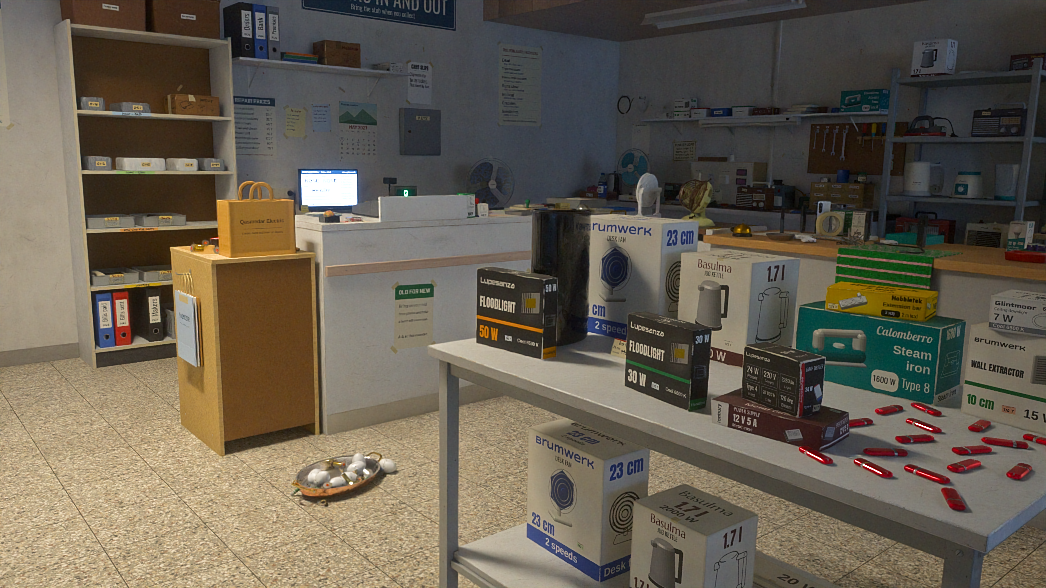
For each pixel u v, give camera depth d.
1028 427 1.358
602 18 6.042
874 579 2.344
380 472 3.071
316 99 5.435
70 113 4.272
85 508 2.714
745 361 1.357
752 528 1.672
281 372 3.318
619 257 1.975
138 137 4.741
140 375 4.346
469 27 6.152
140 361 4.625
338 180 5.468
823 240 3.446
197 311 3.214
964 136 5.083
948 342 1.497
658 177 7.030
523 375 1.650
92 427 3.513
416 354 3.710
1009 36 4.835
